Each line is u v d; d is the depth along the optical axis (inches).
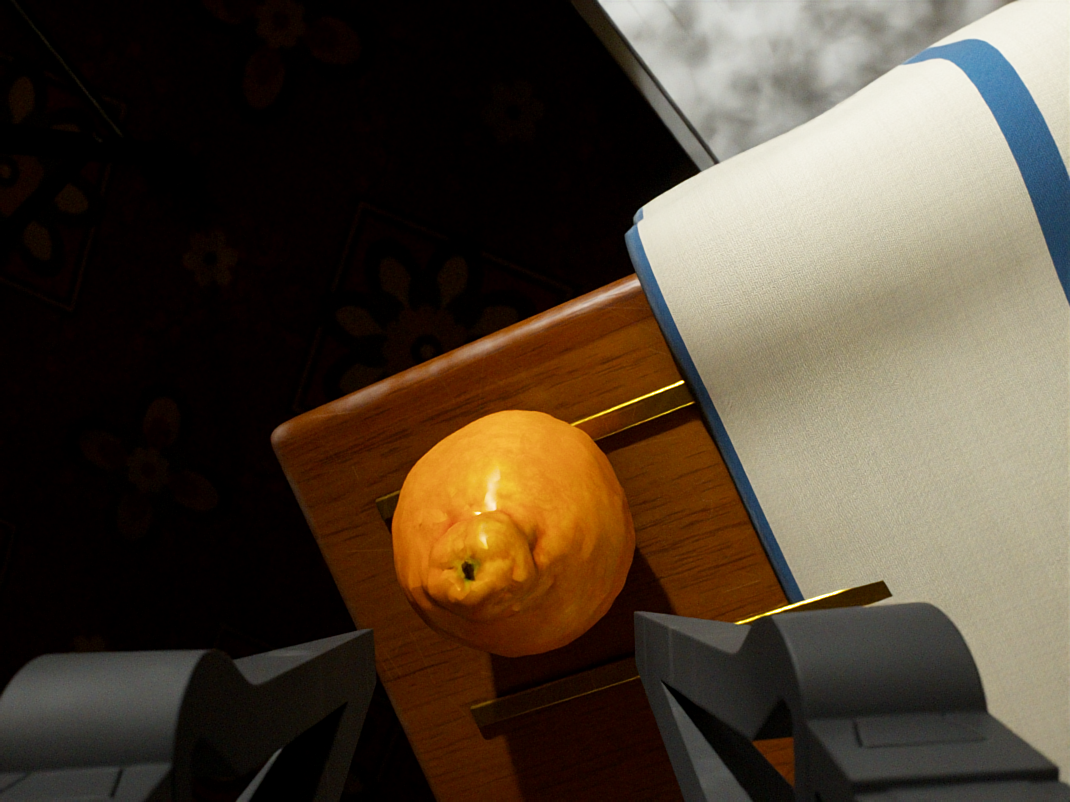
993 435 10.46
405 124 43.96
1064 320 10.06
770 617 3.95
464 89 43.16
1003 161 9.69
